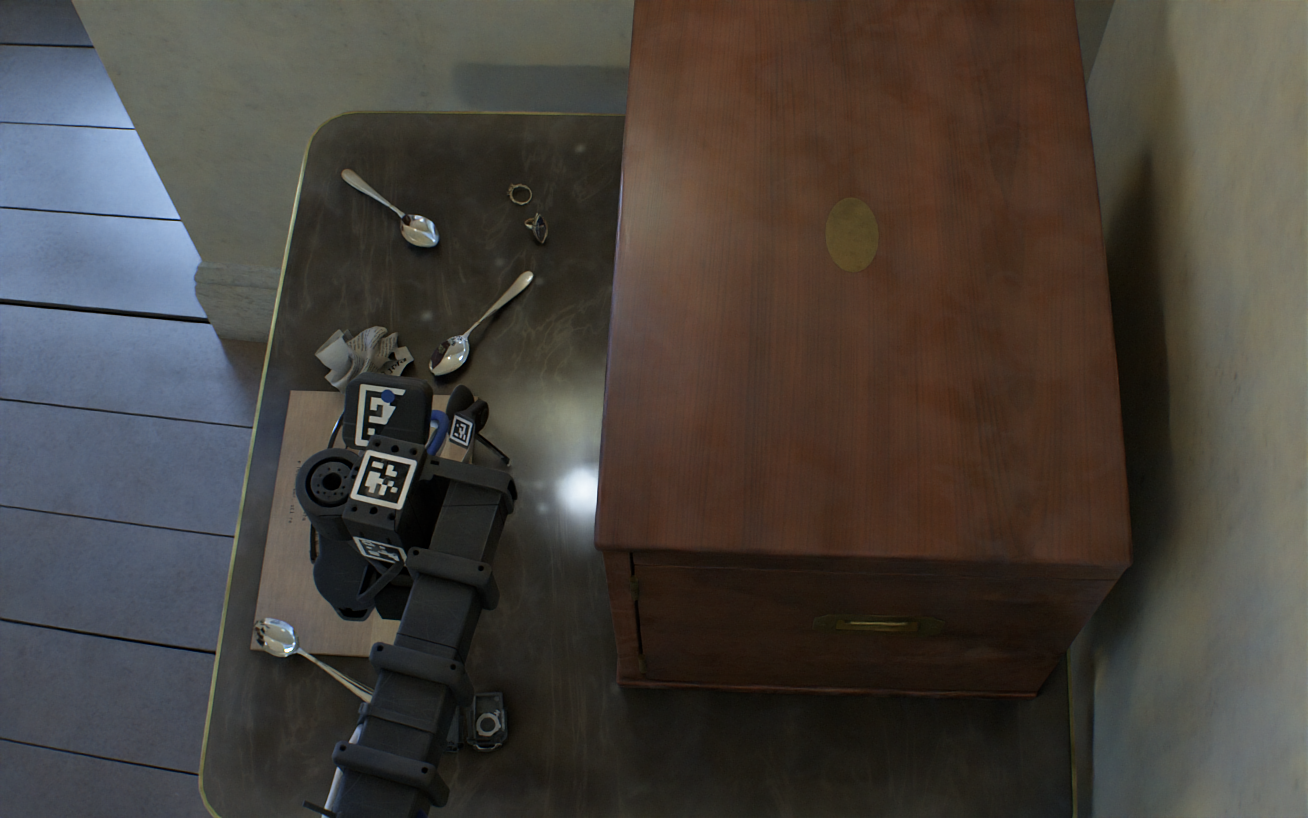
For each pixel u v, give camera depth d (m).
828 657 1.133
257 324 2.181
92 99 2.445
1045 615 1.029
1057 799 1.169
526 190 1.431
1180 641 0.980
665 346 0.999
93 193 2.360
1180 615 0.988
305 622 1.246
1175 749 0.957
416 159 1.451
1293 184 0.832
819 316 1.006
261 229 1.982
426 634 0.812
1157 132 1.186
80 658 2.021
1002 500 0.946
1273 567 0.808
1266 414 0.850
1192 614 0.959
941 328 1.000
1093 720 1.206
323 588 0.916
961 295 1.010
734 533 0.941
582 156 1.446
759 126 1.075
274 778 1.193
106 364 2.222
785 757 1.191
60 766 1.954
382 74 1.653
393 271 1.396
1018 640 1.080
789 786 1.181
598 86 1.628
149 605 2.053
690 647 1.127
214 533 2.099
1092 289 1.010
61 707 1.990
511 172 1.441
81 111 2.435
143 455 2.154
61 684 2.005
